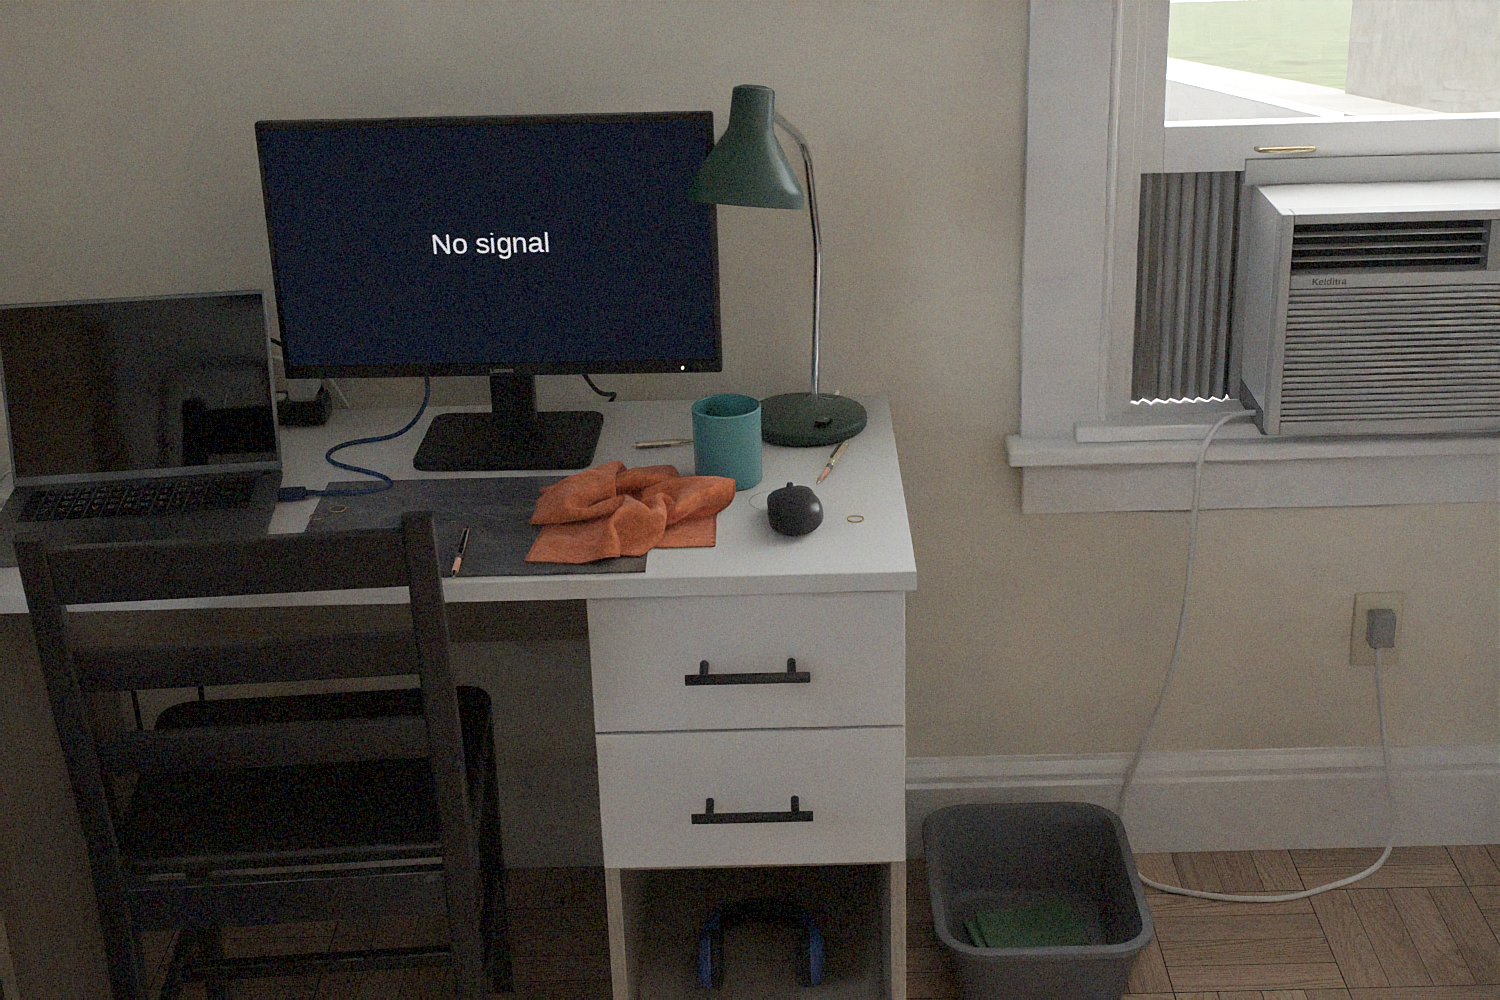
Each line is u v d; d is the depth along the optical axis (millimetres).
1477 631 2920
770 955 2722
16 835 2486
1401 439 2743
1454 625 2916
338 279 2498
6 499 2486
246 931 2926
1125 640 2927
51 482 2490
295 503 2448
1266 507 2830
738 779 2339
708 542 2304
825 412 2609
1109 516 2853
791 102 2633
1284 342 2625
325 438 2642
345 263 2490
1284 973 2764
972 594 2900
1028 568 2884
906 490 2839
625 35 2600
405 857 2297
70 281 2727
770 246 2706
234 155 2661
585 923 2919
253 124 2646
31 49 2609
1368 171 2691
